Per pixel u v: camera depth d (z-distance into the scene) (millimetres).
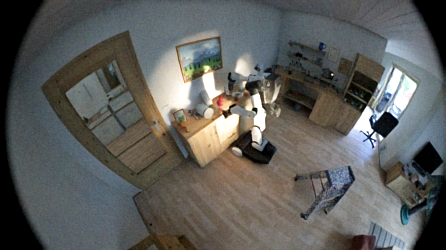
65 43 296
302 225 1207
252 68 2341
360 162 1667
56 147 453
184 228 1311
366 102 1527
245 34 1740
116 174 1210
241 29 1627
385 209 768
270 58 2652
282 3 1426
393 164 1070
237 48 1792
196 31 1197
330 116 2160
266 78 1163
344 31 1367
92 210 563
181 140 1835
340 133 2291
